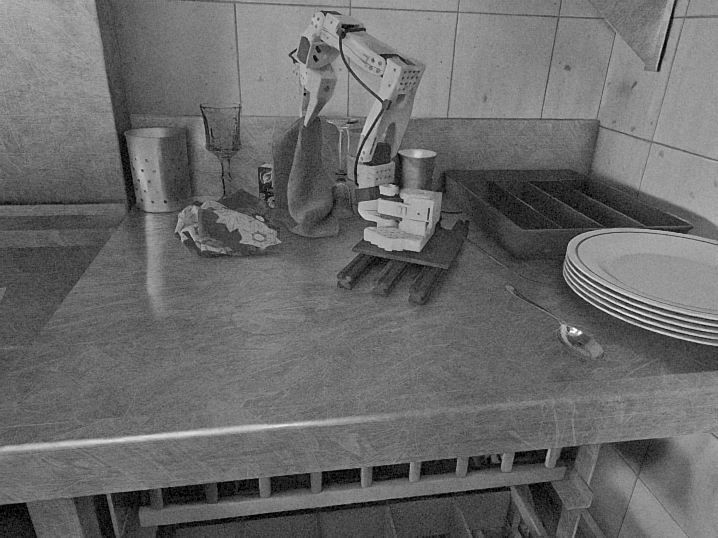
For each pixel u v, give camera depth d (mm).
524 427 461
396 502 746
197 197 999
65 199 891
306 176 861
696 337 542
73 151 862
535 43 1018
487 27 991
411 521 765
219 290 650
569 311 631
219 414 425
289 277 691
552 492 1217
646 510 1000
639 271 659
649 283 627
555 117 1087
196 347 533
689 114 861
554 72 1048
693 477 883
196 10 900
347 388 481
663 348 562
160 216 893
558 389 471
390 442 442
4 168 855
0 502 402
